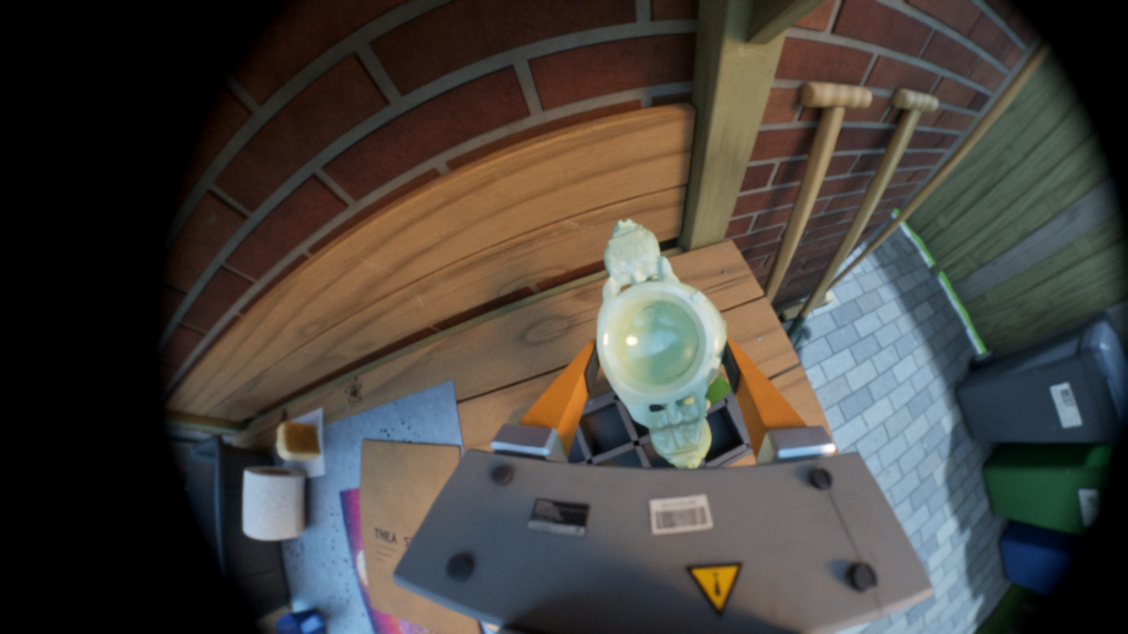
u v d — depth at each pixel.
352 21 0.070
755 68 0.163
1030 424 0.577
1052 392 0.470
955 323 1.212
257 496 0.157
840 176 0.436
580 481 0.063
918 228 1.373
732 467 0.065
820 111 0.280
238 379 0.203
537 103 0.196
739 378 0.120
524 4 0.117
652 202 0.314
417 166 0.195
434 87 0.144
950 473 0.893
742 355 0.130
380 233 0.195
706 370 0.127
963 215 1.020
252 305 0.177
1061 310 0.563
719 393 0.245
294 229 0.157
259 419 0.312
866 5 0.140
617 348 0.147
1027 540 0.491
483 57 0.140
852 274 1.368
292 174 0.122
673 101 0.233
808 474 0.059
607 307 0.142
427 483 0.269
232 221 0.102
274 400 0.302
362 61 0.097
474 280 0.317
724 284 0.368
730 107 0.195
